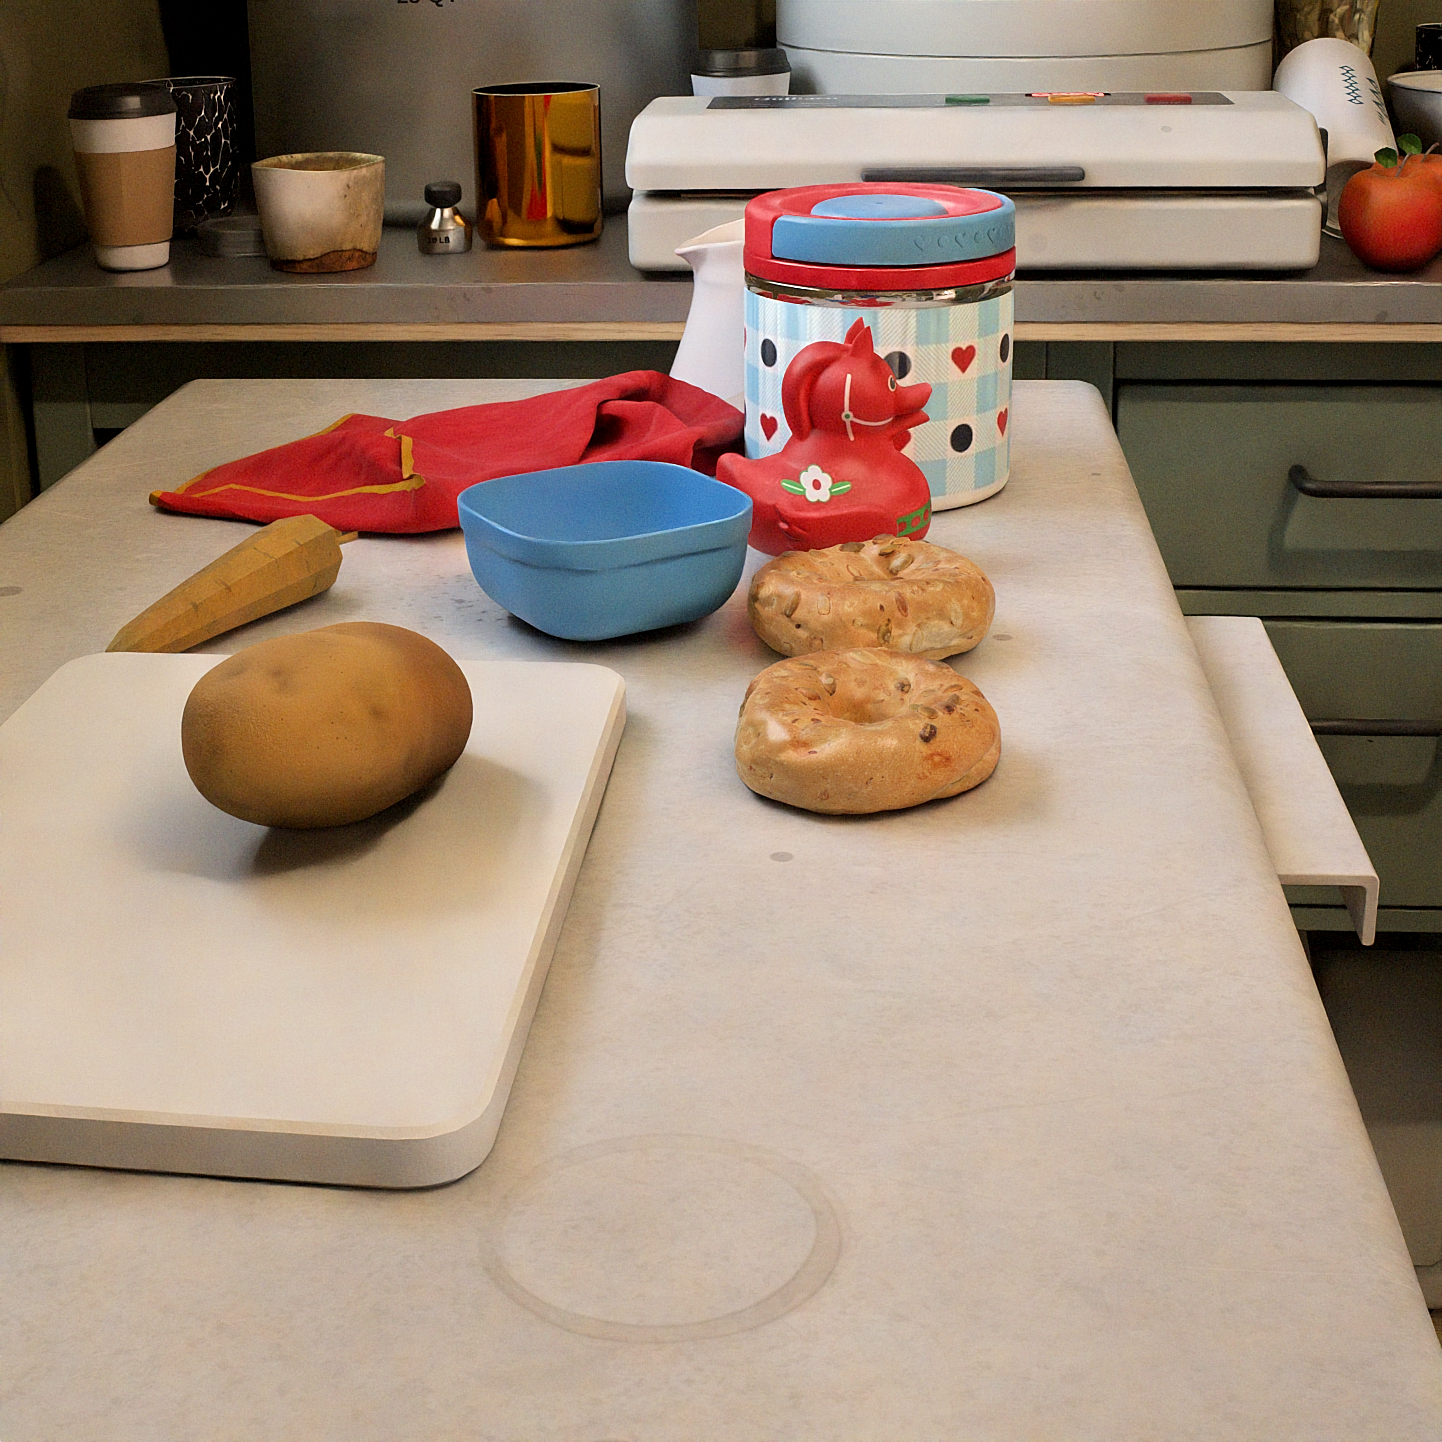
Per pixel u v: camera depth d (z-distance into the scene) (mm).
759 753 683
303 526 884
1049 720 746
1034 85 1377
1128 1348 427
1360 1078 1474
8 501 1361
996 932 601
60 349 1360
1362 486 1220
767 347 990
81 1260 469
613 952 599
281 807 602
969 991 570
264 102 1532
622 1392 422
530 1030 560
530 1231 476
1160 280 1220
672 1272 459
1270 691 814
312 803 603
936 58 1394
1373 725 1254
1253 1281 446
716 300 1103
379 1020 535
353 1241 474
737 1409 416
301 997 547
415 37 1435
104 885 612
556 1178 495
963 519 972
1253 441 1261
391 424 1142
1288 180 1192
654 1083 533
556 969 591
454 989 549
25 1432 415
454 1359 434
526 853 623
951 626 792
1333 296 1204
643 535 803
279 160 1365
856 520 883
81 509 1036
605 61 1462
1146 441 1270
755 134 1249
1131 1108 512
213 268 1357
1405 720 1254
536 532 892
